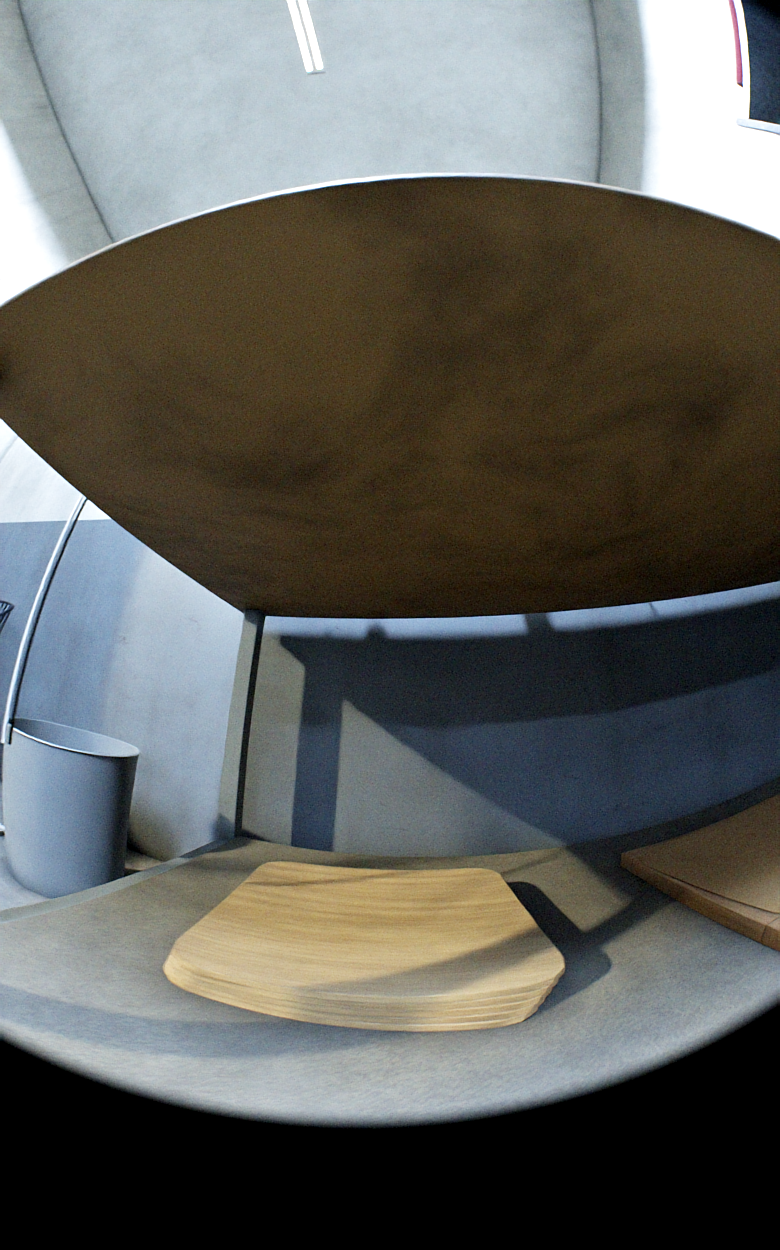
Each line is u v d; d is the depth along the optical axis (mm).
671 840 310
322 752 770
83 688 913
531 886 324
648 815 518
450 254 189
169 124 1519
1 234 1330
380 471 389
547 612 843
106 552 1215
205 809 690
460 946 159
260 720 832
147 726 836
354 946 169
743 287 153
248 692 773
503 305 217
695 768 553
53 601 1118
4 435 1811
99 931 131
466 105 1454
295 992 92
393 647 908
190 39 792
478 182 144
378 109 1557
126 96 1162
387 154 1920
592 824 548
